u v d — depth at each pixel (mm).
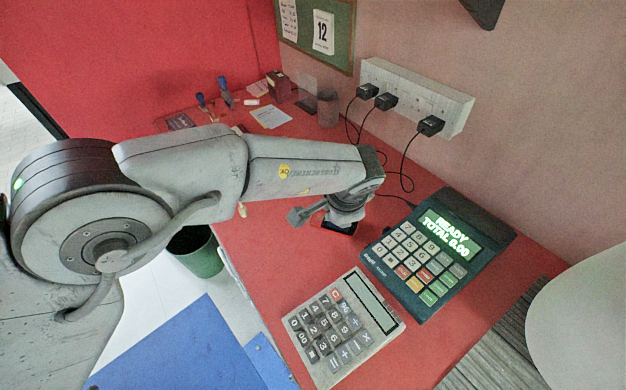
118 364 603
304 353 454
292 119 953
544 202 536
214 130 177
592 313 306
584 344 312
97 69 838
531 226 581
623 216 444
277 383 1098
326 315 487
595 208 471
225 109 1023
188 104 1057
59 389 187
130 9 800
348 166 251
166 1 836
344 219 400
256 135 192
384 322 462
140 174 141
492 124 549
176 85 992
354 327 463
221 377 576
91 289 157
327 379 427
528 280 529
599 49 379
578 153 454
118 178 134
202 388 565
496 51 483
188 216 154
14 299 133
